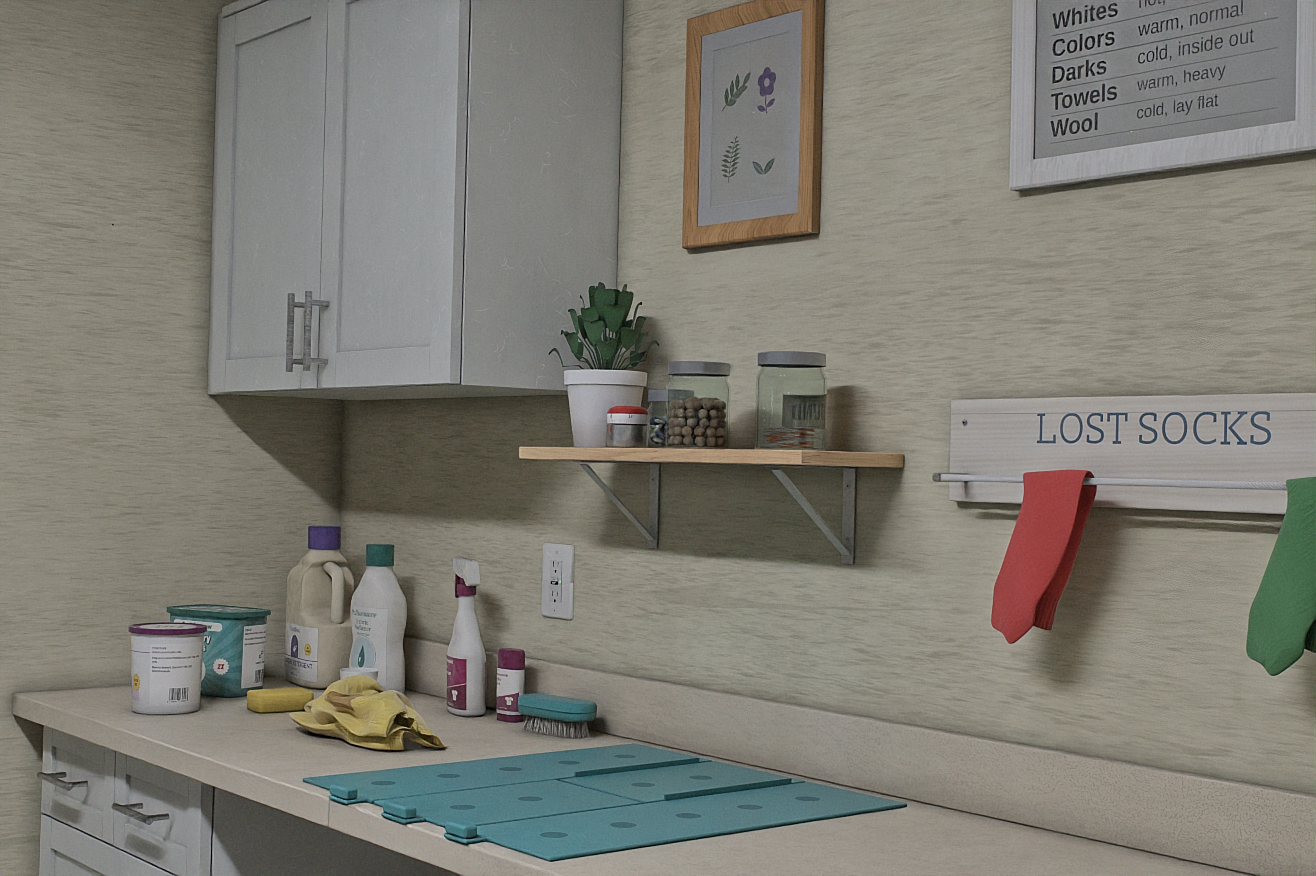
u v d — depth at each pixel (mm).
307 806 2237
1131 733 2035
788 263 2506
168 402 3259
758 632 2532
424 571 3237
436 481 3214
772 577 2513
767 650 2516
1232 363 1947
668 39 2731
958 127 2266
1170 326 2011
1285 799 1860
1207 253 1976
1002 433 2175
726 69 2604
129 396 3211
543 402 2961
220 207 3237
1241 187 1945
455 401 3173
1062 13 2127
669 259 2713
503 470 3048
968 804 2195
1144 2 2036
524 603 2987
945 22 2289
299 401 3430
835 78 2443
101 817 2845
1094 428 2068
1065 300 2126
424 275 2693
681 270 2690
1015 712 2167
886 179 2362
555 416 2933
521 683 2872
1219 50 1958
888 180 2359
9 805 3075
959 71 2268
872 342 2374
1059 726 2115
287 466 3414
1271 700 1898
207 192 3307
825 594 2429
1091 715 2079
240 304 3180
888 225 2357
